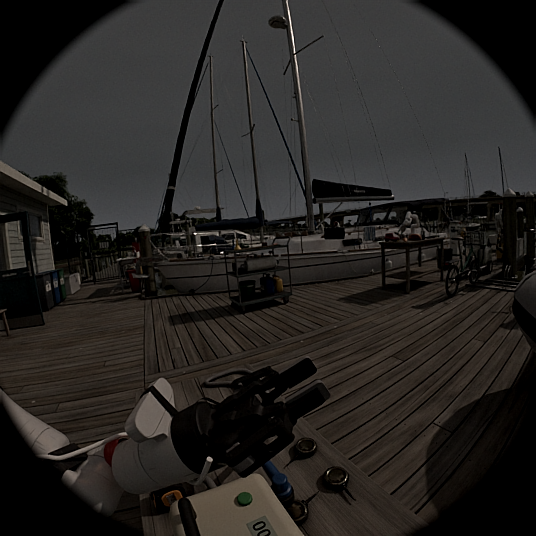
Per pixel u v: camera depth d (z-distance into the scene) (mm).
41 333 3136
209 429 222
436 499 726
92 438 1217
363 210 10396
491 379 1408
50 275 4946
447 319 2632
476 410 1175
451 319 2608
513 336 1886
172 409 241
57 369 2078
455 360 1778
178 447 202
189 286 5719
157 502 360
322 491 420
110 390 1789
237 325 3287
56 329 3339
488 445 901
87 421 1373
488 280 3838
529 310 971
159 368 2200
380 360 2028
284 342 2641
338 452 525
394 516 328
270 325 3190
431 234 8485
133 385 1888
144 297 5205
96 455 241
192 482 215
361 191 8388
